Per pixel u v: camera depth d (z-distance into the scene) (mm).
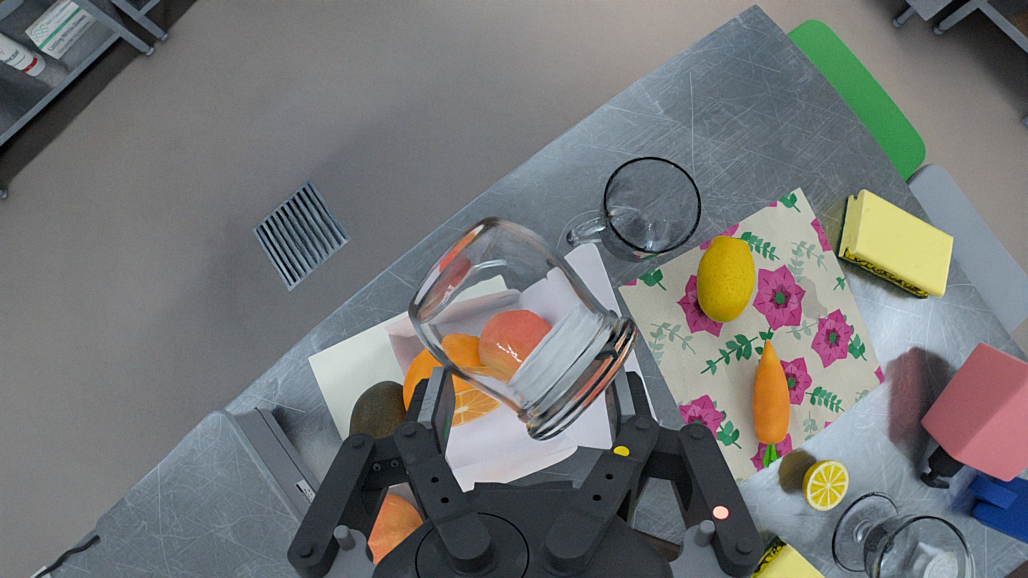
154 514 410
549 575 118
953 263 489
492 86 1484
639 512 491
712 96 526
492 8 1511
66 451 1473
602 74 1468
